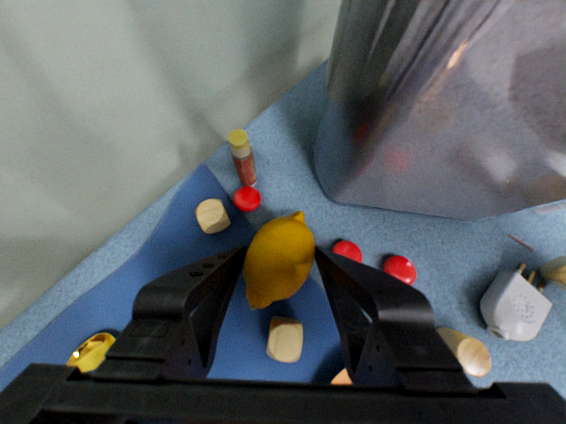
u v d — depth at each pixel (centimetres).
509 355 14.2
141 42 13.1
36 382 5.1
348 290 8.7
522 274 16.1
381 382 6.2
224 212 15.2
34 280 18.8
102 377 5.2
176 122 19.2
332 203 18.0
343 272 9.2
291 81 29.2
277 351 12.2
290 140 20.3
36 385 5.1
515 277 14.7
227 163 19.3
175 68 15.8
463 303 15.3
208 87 19.3
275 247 11.9
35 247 16.8
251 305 12.6
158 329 6.4
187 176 19.0
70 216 17.4
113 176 18.0
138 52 13.3
